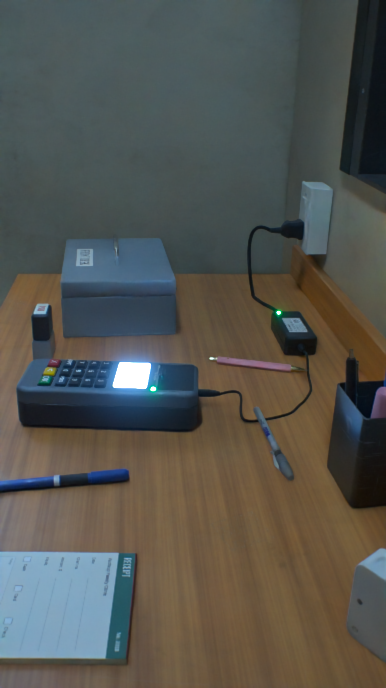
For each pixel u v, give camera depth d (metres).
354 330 0.946
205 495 0.649
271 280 1.291
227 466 0.697
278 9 1.293
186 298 1.180
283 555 0.574
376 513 0.631
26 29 1.269
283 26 1.306
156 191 1.414
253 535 0.597
